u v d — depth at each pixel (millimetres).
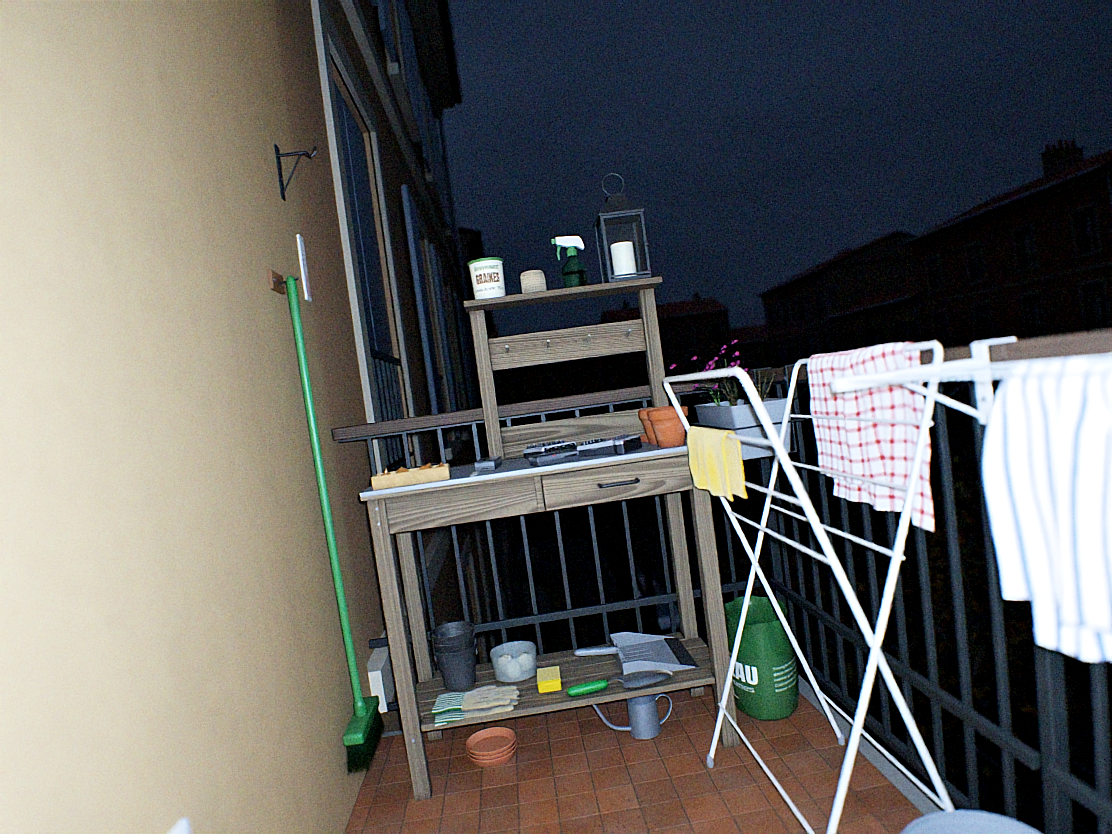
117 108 1068
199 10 1471
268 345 1677
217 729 1127
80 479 861
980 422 1120
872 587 1611
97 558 872
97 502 891
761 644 1941
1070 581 727
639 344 2161
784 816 1530
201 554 1170
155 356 1103
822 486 1820
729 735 1856
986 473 858
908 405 1278
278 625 1480
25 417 771
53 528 794
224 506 1293
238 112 1662
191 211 1316
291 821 1374
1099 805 954
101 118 1016
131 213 1079
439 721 1795
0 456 722
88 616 835
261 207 1757
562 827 1609
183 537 1114
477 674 2096
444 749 2066
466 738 2120
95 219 971
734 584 2267
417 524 1785
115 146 1050
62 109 914
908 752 1528
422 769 1799
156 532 1031
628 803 1669
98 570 871
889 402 1337
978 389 1114
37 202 839
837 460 1566
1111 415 672
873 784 1594
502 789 1807
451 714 1823
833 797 1570
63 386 851
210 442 1271
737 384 1919
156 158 1190
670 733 1982
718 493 1513
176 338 1187
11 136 799
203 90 1448
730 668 1774
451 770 1938
